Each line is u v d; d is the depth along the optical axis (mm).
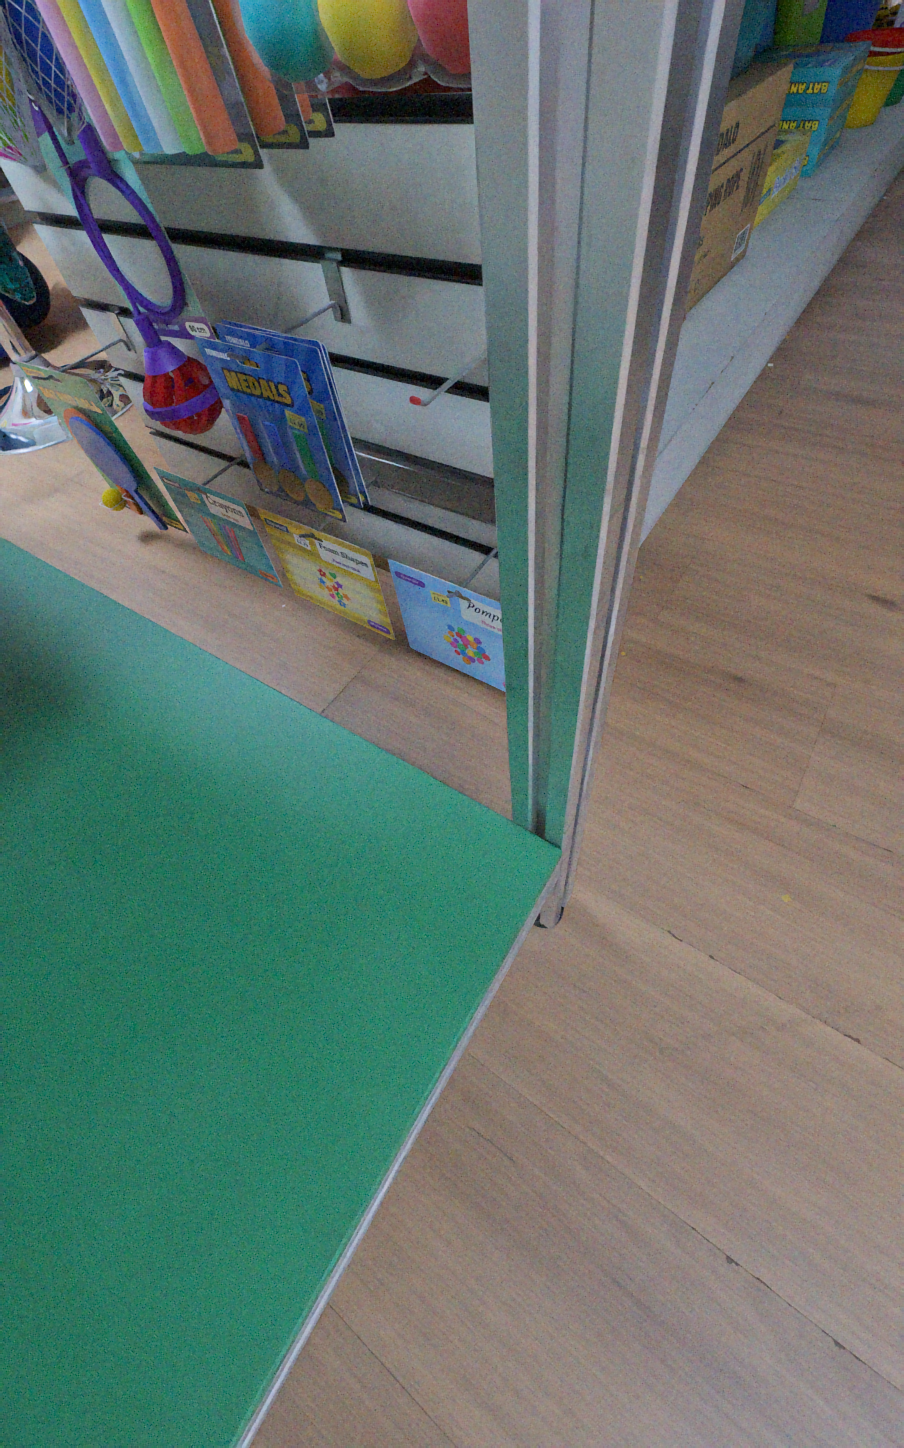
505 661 253
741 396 1084
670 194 116
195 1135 304
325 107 414
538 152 115
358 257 552
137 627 545
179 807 424
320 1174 289
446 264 508
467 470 652
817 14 1614
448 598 619
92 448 871
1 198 2435
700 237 907
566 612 207
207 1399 248
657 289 131
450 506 708
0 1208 294
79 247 760
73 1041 337
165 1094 317
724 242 1002
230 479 975
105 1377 255
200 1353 256
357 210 505
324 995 338
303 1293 264
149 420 988
